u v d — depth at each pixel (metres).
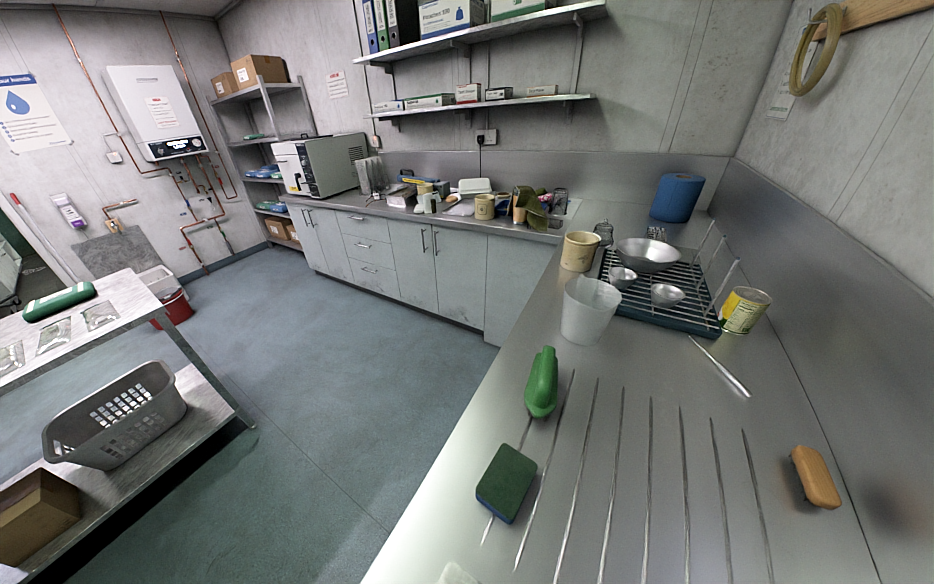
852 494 0.328
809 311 0.526
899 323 0.335
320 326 2.174
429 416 1.448
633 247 0.930
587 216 1.362
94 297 1.076
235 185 3.203
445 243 1.634
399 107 1.790
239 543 1.018
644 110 1.266
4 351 0.778
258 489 1.191
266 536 1.037
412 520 0.390
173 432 1.251
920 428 0.271
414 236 1.751
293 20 2.112
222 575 0.930
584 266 0.914
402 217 1.664
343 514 1.094
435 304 1.981
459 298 1.808
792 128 0.751
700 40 1.042
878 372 0.349
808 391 0.472
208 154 2.897
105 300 1.045
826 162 0.583
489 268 1.545
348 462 1.276
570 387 0.555
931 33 0.351
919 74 0.368
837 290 0.467
